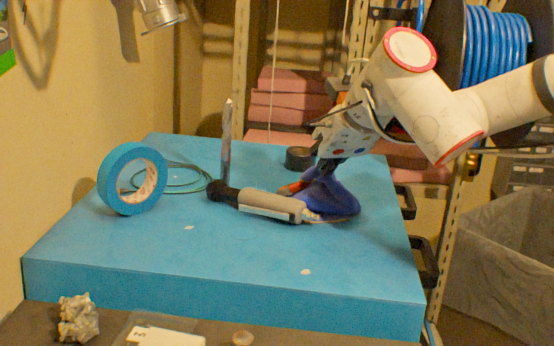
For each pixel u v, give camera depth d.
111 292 0.805
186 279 0.785
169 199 1.016
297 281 0.792
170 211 0.971
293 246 0.886
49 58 0.849
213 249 0.859
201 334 0.714
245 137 1.530
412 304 0.765
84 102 1.011
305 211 0.941
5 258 0.762
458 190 1.445
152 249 0.845
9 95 0.736
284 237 0.912
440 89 0.744
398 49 0.751
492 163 2.453
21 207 0.797
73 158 0.980
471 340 1.872
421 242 0.994
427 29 1.251
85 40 0.991
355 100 0.829
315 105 1.628
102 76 1.097
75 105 0.969
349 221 0.986
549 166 2.269
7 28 0.715
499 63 1.044
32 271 0.806
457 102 0.744
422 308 0.766
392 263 0.859
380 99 0.795
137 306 0.810
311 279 0.800
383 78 0.767
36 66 0.808
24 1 0.754
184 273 0.790
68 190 0.970
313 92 1.623
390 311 0.772
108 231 0.887
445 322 1.942
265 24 2.212
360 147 0.931
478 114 0.765
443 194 1.495
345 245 0.902
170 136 1.352
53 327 0.706
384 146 1.546
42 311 0.734
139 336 0.671
